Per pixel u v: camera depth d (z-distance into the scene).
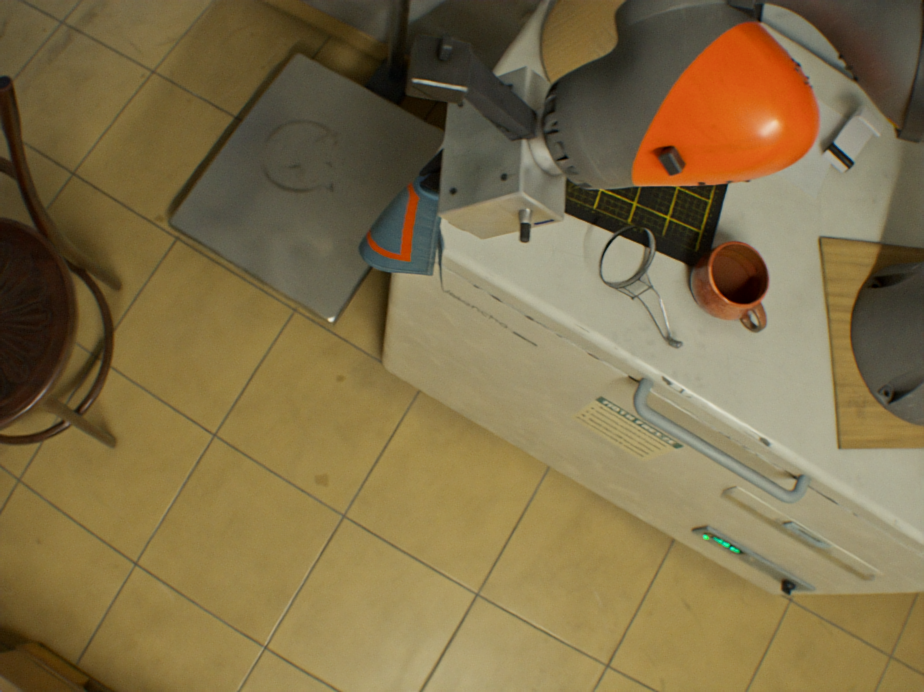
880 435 1.134
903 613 1.948
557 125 0.662
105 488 1.816
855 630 1.924
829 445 1.131
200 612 1.775
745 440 1.147
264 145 1.937
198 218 1.876
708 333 1.150
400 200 0.852
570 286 1.144
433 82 0.614
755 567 1.705
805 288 1.186
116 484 1.821
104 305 1.703
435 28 1.920
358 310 1.984
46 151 1.995
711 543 1.717
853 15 0.541
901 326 1.076
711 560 1.931
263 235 1.883
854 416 1.136
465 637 1.828
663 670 1.855
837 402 1.139
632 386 1.211
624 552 1.914
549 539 1.903
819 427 1.136
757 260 1.120
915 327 1.052
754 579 1.837
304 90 1.984
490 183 0.711
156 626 1.755
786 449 1.123
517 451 1.945
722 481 1.363
